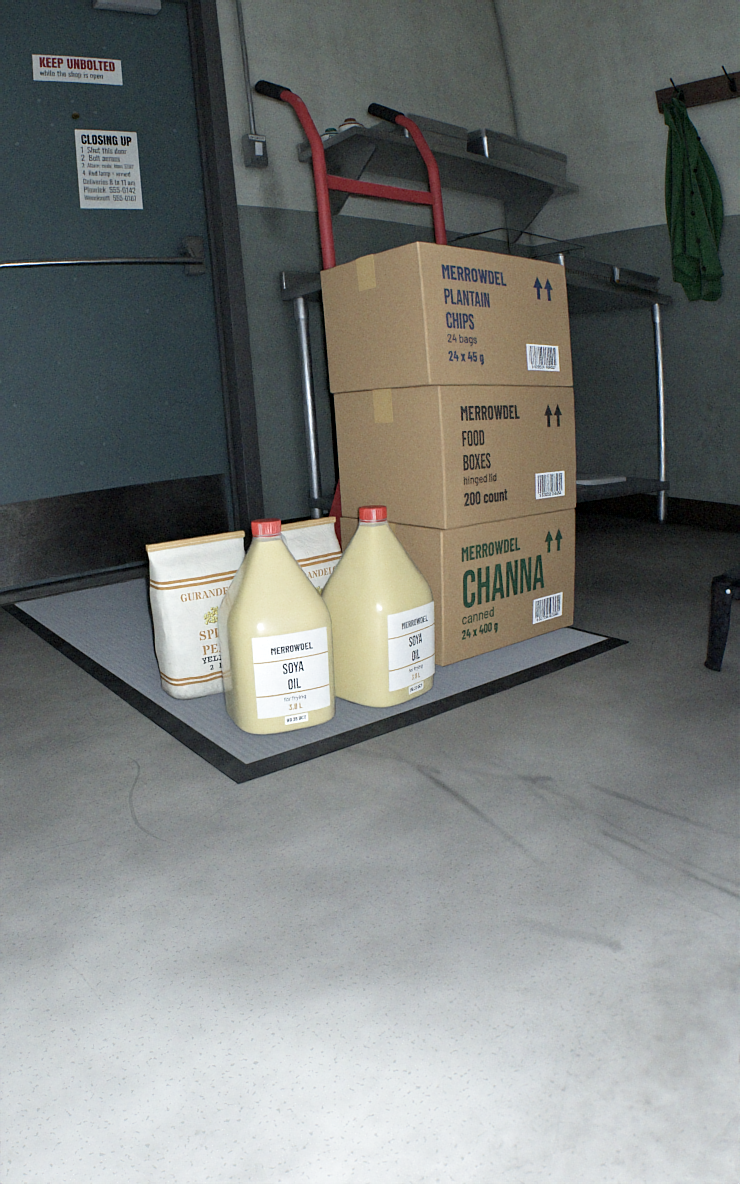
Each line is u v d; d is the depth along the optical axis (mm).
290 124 2261
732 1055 436
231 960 642
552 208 2744
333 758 1021
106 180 2097
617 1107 422
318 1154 432
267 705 1075
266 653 1053
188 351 2371
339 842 816
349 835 828
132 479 2383
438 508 1219
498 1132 426
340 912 695
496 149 2316
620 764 904
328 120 2322
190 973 629
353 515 1418
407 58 2407
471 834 799
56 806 952
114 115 2047
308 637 1062
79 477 2298
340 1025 550
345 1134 446
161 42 2039
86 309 2179
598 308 2601
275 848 818
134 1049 543
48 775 1042
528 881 701
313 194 2368
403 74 2416
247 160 2199
